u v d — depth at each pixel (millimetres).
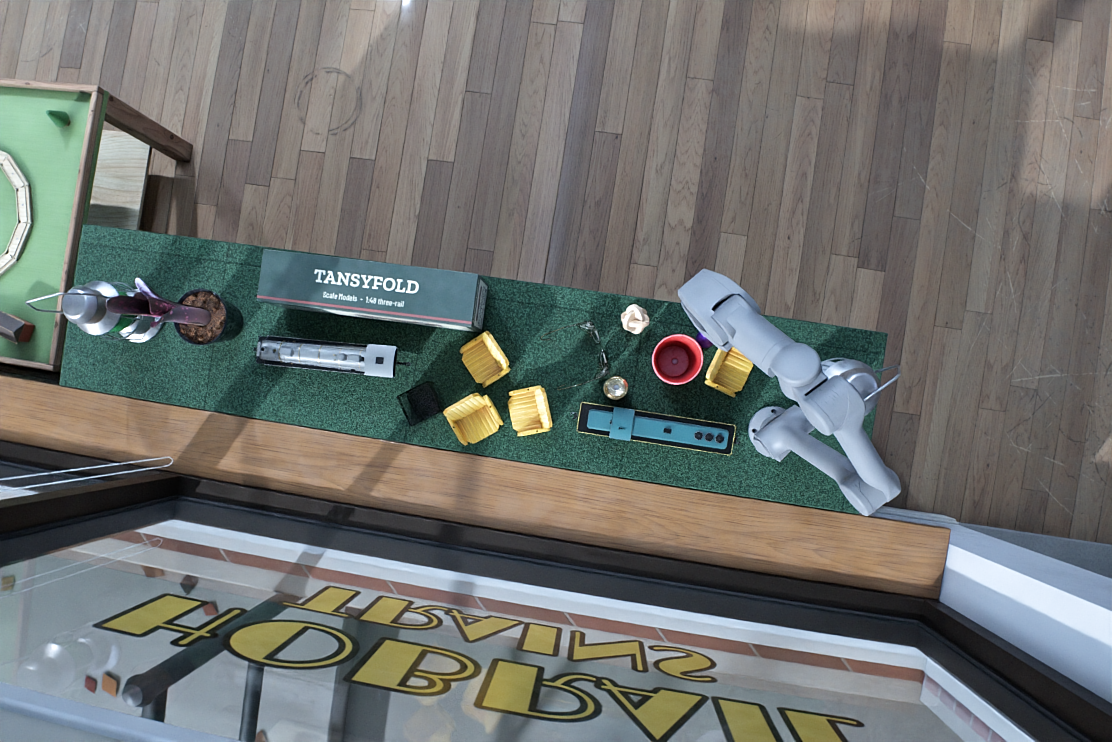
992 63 2134
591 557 1650
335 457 1723
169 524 1789
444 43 2287
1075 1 2109
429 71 2291
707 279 1199
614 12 2238
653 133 2227
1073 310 2112
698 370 1553
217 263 1751
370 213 2307
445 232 2285
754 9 2200
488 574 1671
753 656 1663
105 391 1778
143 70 2380
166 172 2371
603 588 1647
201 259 1755
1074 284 2112
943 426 2147
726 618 1666
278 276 1592
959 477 2143
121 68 2388
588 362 1670
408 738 2292
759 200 2198
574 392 1673
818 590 1604
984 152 2137
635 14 2232
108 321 1590
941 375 2148
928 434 2151
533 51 2261
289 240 2332
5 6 2431
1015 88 2127
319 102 2324
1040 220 2121
